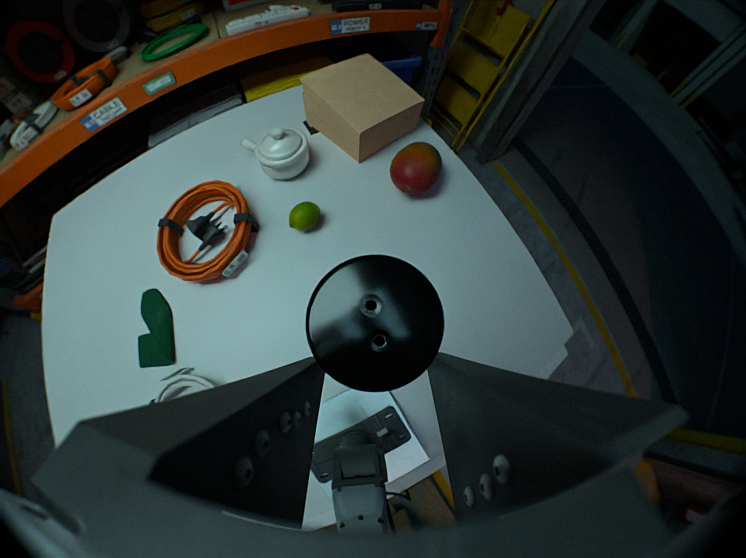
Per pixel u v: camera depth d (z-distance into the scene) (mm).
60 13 358
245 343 397
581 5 499
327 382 385
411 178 466
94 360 328
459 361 78
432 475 846
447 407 71
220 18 574
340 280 86
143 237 454
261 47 546
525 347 426
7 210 661
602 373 1051
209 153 560
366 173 557
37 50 287
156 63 440
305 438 67
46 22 274
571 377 1046
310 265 464
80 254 415
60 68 387
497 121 1311
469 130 1360
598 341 1134
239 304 423
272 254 466
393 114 504
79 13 308
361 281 85
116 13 394
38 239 654
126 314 381
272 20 505
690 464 508
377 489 185
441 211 532
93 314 366
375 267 87
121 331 366
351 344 78
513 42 811
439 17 681
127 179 516
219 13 605
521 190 1527
